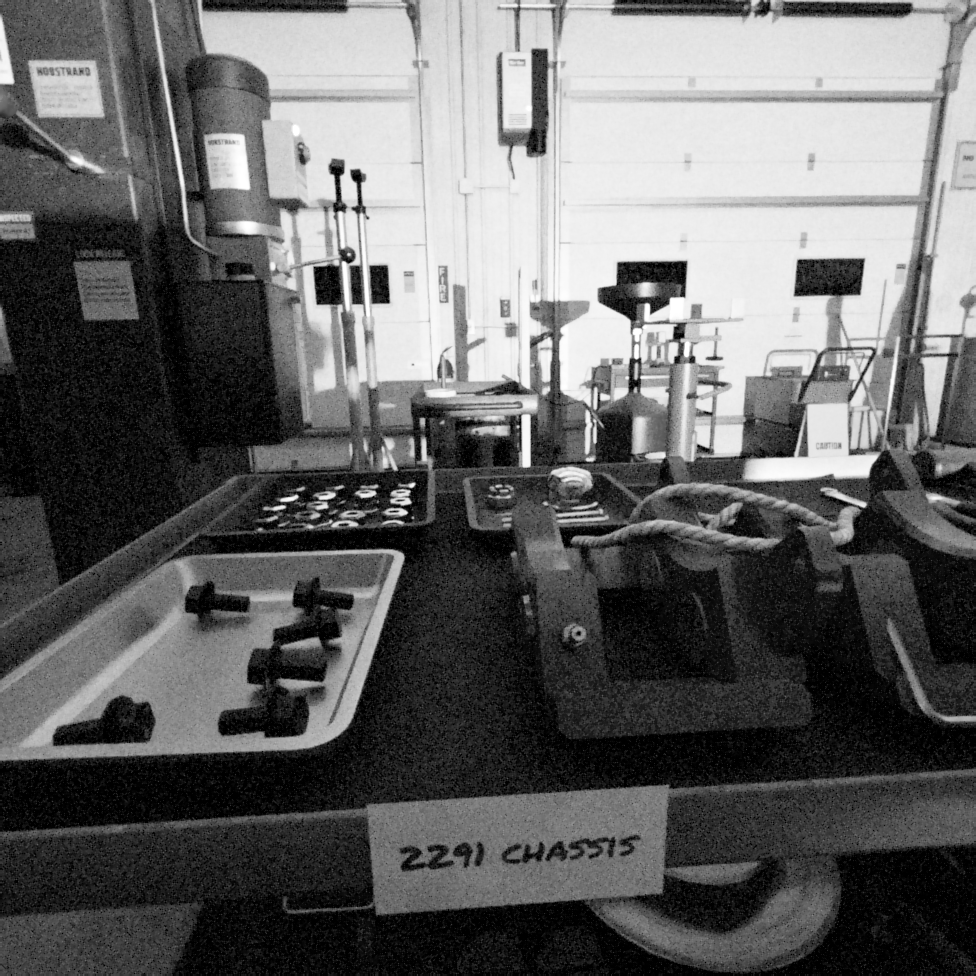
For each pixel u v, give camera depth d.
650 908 0.557
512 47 4.539
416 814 0.193
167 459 1.181
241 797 0.239
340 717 0.240
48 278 1.089
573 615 0.262
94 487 1.185
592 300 4.954
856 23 4.629
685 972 0.515
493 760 0.257
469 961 0.531
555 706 0.248
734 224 4.880
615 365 4.625
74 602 0.394
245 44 4.407
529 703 0.297
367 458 2.949
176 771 0.234
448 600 0.417
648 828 0.200
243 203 1.230
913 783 0.203
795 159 4.790
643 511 0.378
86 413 1.150
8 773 0.231
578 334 5.013
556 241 4.794
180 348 1.199
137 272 1.096
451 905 0.203
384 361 4.965
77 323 1.110
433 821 0.194
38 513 4.036
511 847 0.198
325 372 4.956
